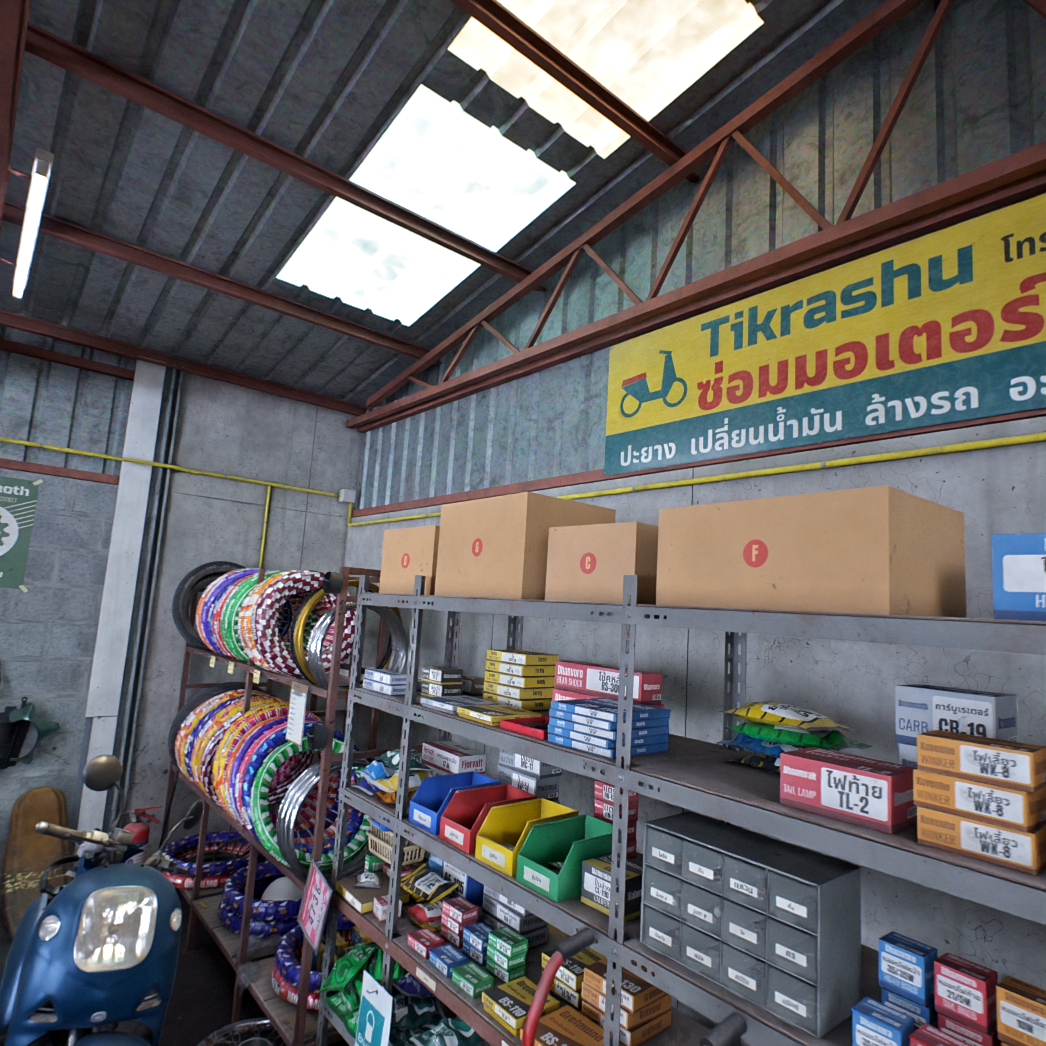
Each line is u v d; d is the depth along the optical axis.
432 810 2.122
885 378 2.070
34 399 3.784
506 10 2.181
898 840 1.042
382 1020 1.956
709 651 2.426
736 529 1.355
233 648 3.232
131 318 3.777
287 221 3.092
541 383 3.464
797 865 1.215
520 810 1.909
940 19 2.023
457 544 2.102
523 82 2.462
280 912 3.025
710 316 2.618
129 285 3.507
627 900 1.484
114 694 3.878
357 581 2.737
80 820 3.737
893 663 1.949
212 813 4.192
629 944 1.375
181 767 3.470
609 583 1.644
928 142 2.122
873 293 2.135
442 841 1.908
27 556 3.668
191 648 3.989
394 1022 2.074
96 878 2.033
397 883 2.101
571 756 1.561
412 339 4.177
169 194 2.911
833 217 2.346
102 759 2.148
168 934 2.034
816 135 2.431
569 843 1.785
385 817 2.149
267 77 2.389
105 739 3.837
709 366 2.589
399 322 3.972
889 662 1.957
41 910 2.567
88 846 2.080
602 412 3.090
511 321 3.743
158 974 1.974
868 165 2.132
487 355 3.882
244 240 3.234
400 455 4.530
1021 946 1.642
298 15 2.182
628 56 2.406
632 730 1.549
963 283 1.937
